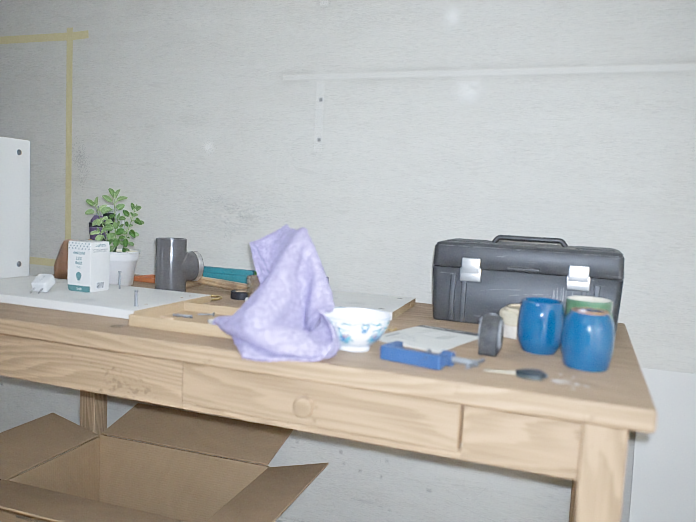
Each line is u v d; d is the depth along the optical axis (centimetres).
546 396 88.1
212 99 190.7
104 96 204.3
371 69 172.9
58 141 212.0
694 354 150.4
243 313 104.4
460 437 98.2
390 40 170.6
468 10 163.0
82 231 211.1
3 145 161.0
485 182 164.5
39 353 126.0
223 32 187.8
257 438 184.3
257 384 107.7
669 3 147.2
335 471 185.0
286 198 184.4
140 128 200.3
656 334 152.9
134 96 200.3
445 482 173.7
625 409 84.6
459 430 96.8
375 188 174.9
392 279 175.0
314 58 178.5
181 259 159.2
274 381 106.6
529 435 94.0
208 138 192.0
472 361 99.4
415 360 100.4
